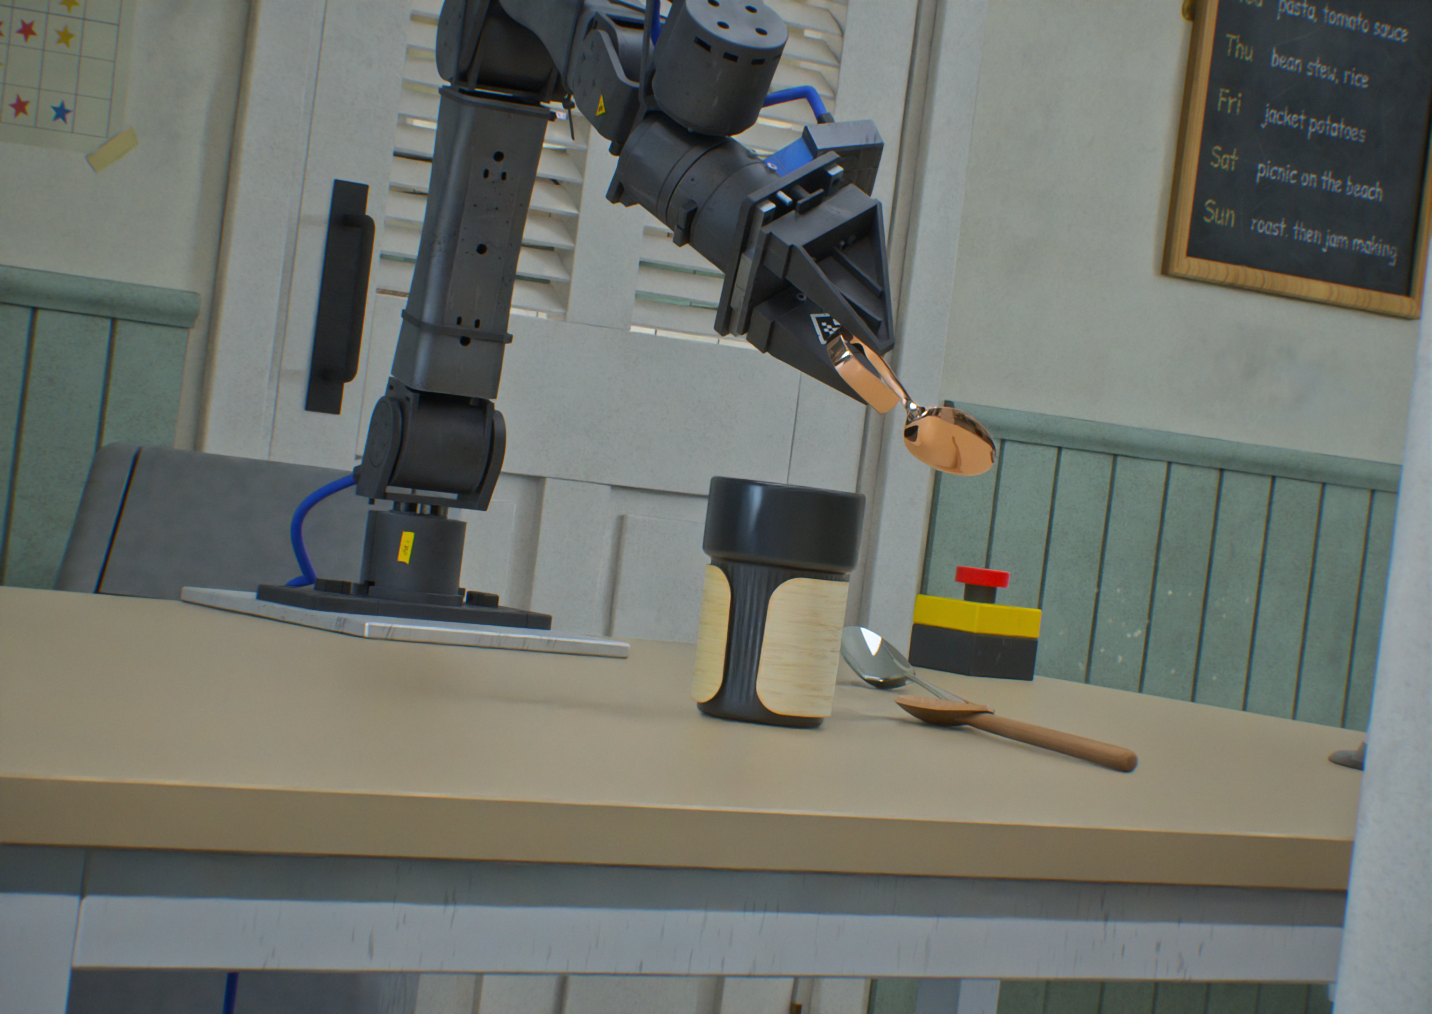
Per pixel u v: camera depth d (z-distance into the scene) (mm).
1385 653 1583
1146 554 4860
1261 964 1813
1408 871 1567
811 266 2134
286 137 4006
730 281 2181
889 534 4573
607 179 4296
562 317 4282
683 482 4398
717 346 4413
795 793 1688
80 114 3872
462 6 2485
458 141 2500
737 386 4436
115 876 1410
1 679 1768
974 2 4588
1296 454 5002
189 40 3945
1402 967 1564
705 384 4407
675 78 2175
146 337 3934
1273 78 4934
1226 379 4935
